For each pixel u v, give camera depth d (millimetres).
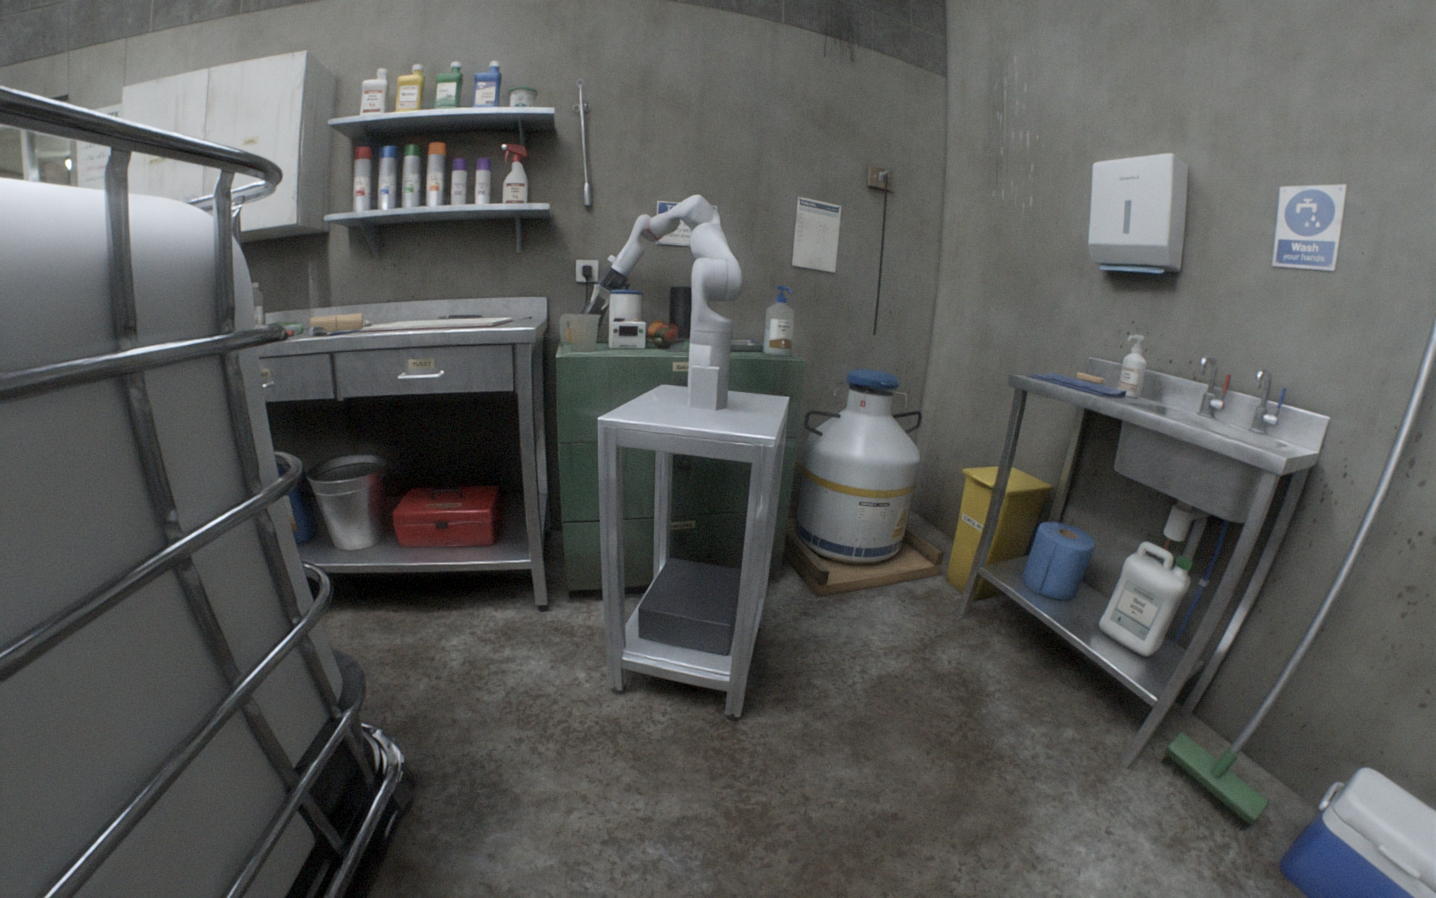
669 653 1149
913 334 2171
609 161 1622
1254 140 687
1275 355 754
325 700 605
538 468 1877
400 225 1501
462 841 726
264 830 407
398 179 1443
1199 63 756
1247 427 838
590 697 1163
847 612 1572
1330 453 631
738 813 858
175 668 347
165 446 358
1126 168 1008
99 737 238
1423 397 408
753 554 965
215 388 429
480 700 1102
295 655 564
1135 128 1020
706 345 1023
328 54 1190
